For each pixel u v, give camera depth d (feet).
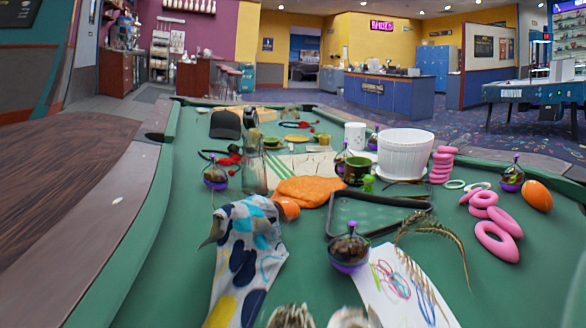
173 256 1.186
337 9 32.839
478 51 21.086
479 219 1.547
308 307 0.990
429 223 1.497
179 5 25.843
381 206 2.113
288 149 3.911
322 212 1.993
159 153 2.342
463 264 1.196
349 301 1.012
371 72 21.654
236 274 1.079
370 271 1.147
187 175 2.250
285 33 35.868
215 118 4.168
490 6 27.430
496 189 1.983
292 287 1.055
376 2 27.975
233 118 4.271
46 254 1.177
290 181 2.398
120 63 13.047
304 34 76.052
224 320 0.964
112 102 11.178
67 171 5.115
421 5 28.455
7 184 5.038
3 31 7.895
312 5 31.091
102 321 0.936
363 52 32.707
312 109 6.972
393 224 1.586
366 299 1.021
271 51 34.644
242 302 1.002
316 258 1.244
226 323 0.957
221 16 28.167
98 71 12.102
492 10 27.917
